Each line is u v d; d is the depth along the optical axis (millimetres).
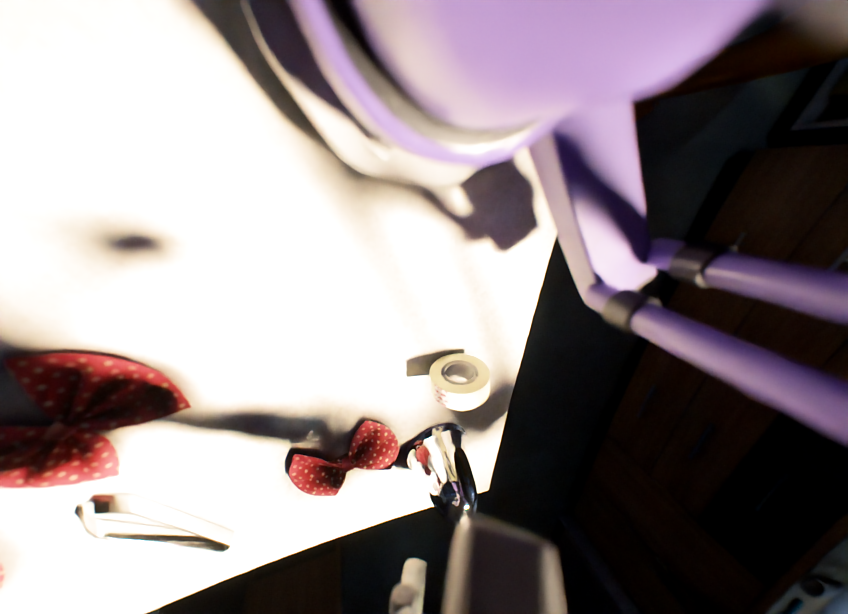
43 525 251
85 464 233
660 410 1707
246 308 223
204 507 290
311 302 236
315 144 193
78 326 201
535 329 1556
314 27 97
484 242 260
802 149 1246
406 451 344
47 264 184
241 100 176
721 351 139
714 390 1490
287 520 332
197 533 285
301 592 1566
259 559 342
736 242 1360
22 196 171
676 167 1379
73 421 210
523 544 84
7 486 223
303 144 192
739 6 62
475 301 285
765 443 1369
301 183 200
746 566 1489
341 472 306
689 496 1636
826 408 117
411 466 350
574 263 204
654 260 194
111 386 215
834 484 1242
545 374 1738
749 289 158
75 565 274
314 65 142
